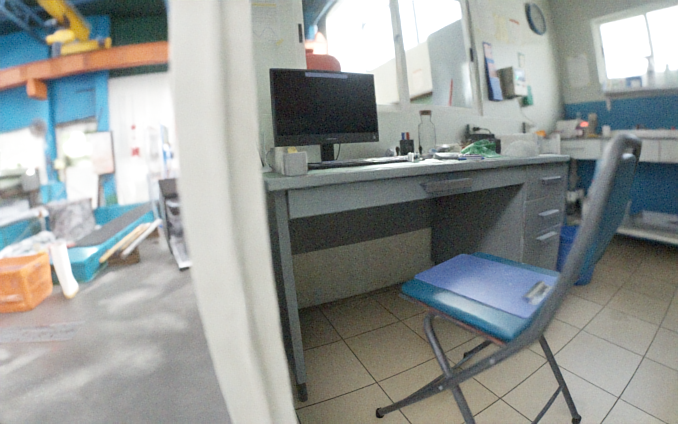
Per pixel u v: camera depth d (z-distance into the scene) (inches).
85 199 193.18
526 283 22.58
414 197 32.89
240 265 13.77
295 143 45.47
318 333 48.71
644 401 18.67
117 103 249.93
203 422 28.79
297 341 30.67
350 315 54.00
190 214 12.69
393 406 26.29
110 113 247.94
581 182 84.48
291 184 26.80
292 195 27.85
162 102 266.78
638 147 14.54
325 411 30.94
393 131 60.71
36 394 27.18
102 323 50.44
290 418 15.86
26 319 47.30
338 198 29.55
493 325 17.95
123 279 75.38
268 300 14.47
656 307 33.38
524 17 74.53
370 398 32.49
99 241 91.81
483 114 70.13
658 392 18.63
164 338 47.06
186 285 71.61
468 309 20.56
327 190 29.03
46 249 81.21
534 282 22.44
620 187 12.40
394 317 51.58
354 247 60.61
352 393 33.73
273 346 14.87
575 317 39.62
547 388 27.24
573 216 75.65
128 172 262.92
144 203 206.73
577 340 33.93
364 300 59.50
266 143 51.83
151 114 264.38
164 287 70.26
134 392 32.50
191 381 36.24
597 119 74.90
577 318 39.17
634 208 65.76
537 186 42.36
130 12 231.49
